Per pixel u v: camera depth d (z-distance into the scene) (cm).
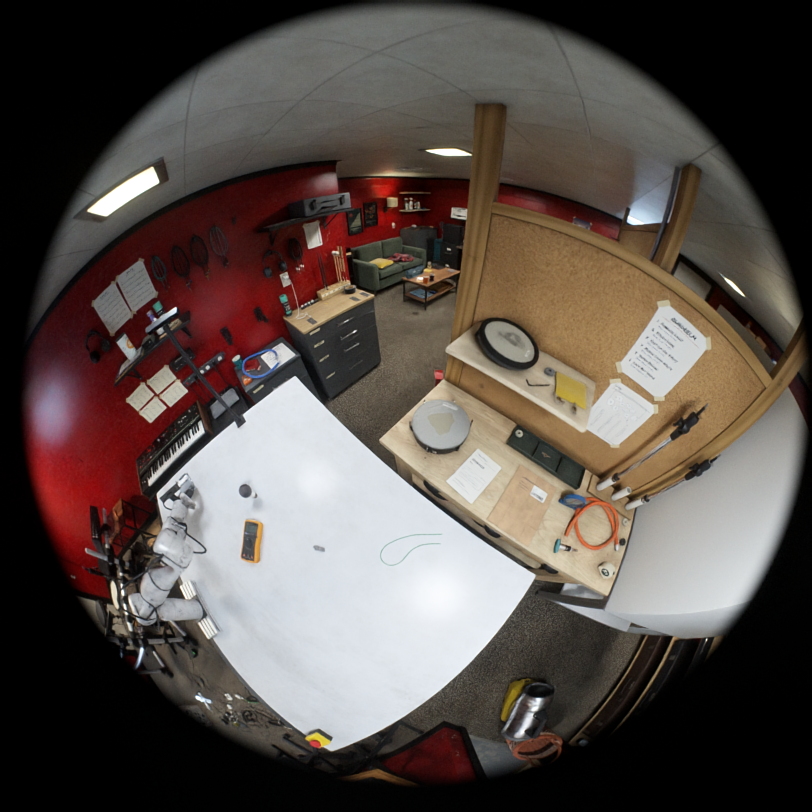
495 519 74.9
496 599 53.1
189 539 54.3
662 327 37.7
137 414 82.9
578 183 97.1
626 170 34.2
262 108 16.4
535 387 62.6
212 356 127.3
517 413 102.1
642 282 36.4
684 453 44.1
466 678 63.6
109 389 57.2
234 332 134.8
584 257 45.3
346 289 179.2
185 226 64.5
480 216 57.3
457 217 333.2
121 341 53.3
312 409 104.8
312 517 71.9
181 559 24.9
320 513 73.3
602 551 59.6
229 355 139.7
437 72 14.3
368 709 22.0
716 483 27.6
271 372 142.7
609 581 49.7
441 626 47.8
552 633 78.1
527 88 14.1
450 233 346.8
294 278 152.9
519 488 82.6
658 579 30.6
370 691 28.5
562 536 67.6
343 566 61.1
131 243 38.6
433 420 96.4
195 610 29.9
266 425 97.5
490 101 24.9
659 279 31.6
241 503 71.2
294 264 145.7
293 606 48.4
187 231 67.7
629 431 62.0
